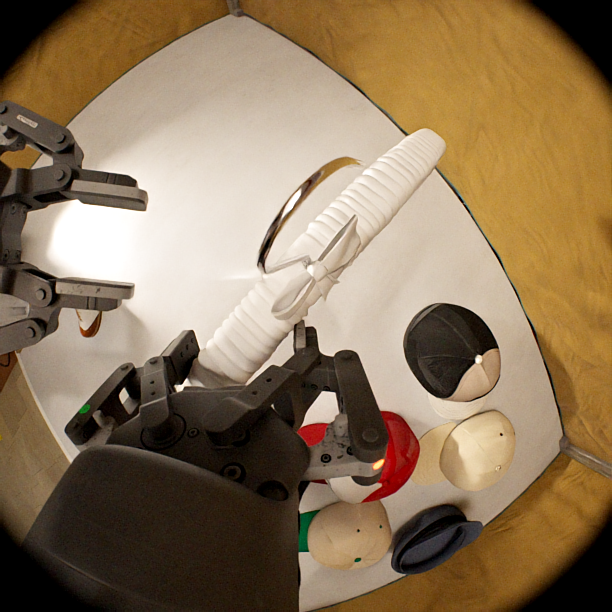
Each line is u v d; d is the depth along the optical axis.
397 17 0.238
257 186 0.477
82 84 0.416
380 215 0.143
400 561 0.380
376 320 0.469
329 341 0.469
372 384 0.466
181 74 0.490
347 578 0.452
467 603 0.252
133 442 0.071
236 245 0.475
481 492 0.455
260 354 0.143
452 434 0.440
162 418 0.074
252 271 0.474
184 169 0.481
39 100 0.337
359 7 0.266
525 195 0.307
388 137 0.477
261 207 0.476
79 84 0.408
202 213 0.478
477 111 0.280
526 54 0.138
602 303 0.240
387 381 0.466
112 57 0.409
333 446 0.077
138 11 0.316
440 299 0.468
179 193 0.479
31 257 0.484
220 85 0.486
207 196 0.478
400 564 0.377
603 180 0.156
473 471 0.356
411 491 0.459
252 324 0.139
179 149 0.482
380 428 0.073
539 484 0.425
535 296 0.410
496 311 0.466
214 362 0.145
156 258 0.477
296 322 0.145
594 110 0.113
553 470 0.421
